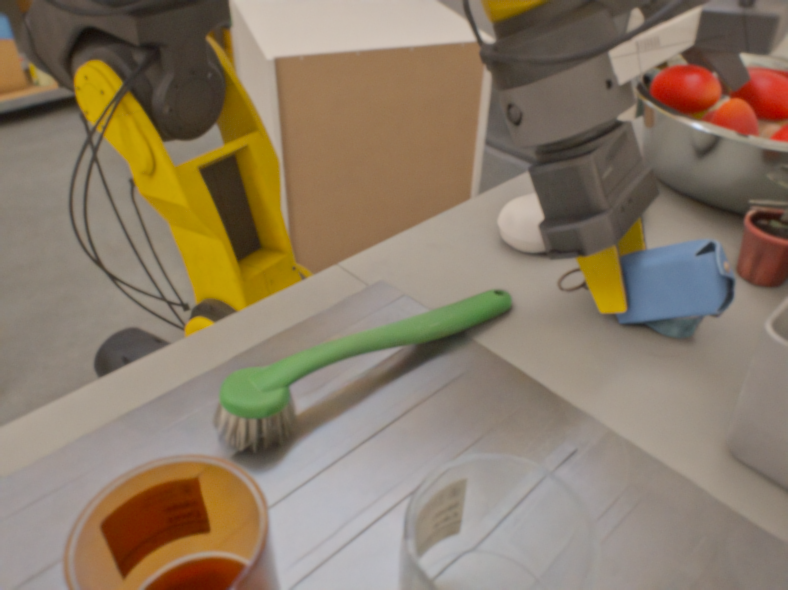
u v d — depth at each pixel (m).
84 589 0.334
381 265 0.573
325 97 1.701
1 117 2.987
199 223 0.810
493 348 0.492
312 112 1.713
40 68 0.891
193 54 0.771
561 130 0.437
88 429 0.420
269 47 1.652
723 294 0.451
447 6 2.746
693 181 0.660
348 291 0.542
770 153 0.595
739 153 0.609
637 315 0.498
